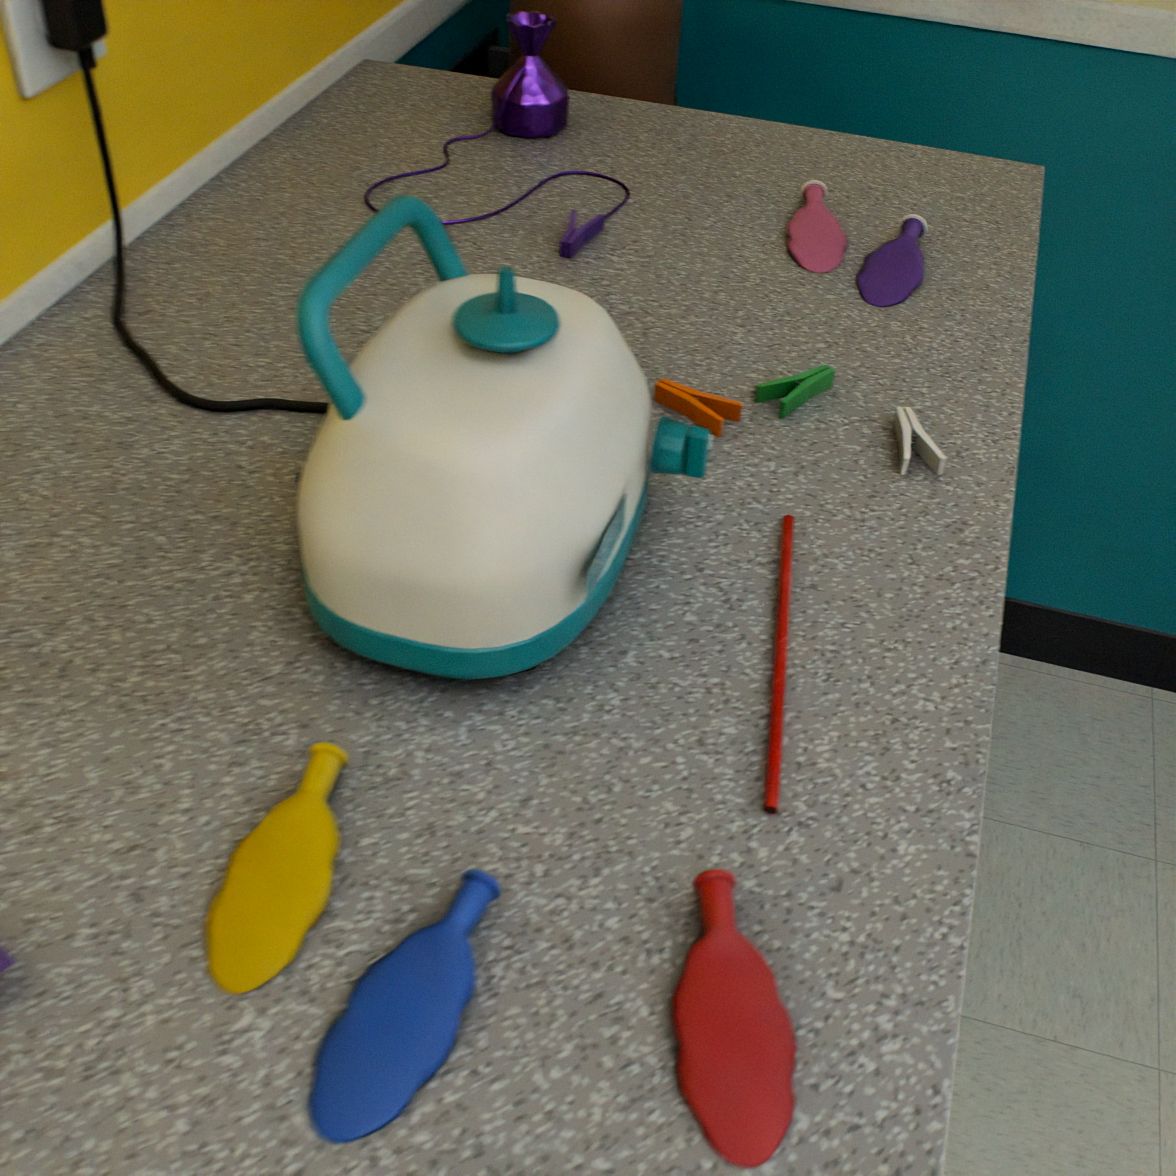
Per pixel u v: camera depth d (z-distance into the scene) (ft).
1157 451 5.499
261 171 3.294
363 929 1.643
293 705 1.926
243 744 1.865
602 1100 1.486
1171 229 4.903
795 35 4.869
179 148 3.127
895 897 1.712
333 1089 1.467
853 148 3.554
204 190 3.201
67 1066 1.486
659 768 1.864
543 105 3.446
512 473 1.792
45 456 2.359
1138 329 5.189
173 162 3.117
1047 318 5.276
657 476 2.386
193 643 2.014
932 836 1.791
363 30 3.915
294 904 1.640
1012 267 3.067
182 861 1.709
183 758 1.840
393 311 2.793
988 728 1.947
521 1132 1.453
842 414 2.565
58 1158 1.405
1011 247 3.146
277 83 3.501
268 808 1.781
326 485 1.850
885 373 2.686
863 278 2.961
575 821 1.786
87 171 2.810
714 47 4.988
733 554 2.228
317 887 1.663
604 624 2.084
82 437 2.407
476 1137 1.447
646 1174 1.423
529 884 1.705
